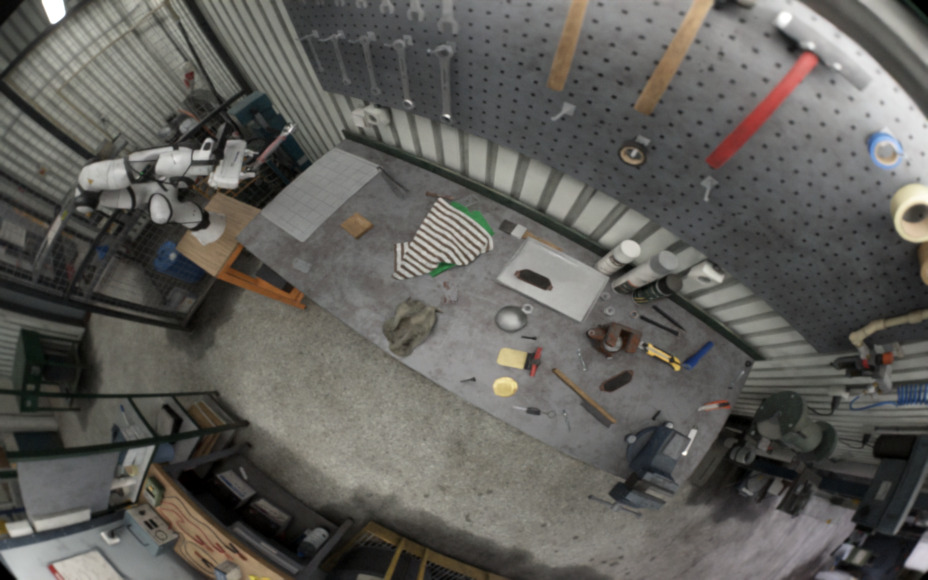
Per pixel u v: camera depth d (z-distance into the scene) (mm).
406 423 1660
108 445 577
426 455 1602
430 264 942
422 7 376
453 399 1702
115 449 601
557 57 350
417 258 966
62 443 1302
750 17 131
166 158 531
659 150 473
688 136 401
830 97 145
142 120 1371
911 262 172
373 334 918
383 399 1701
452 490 1534
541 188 865
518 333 917
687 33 201
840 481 571
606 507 1466
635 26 258
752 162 351
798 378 767
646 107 363
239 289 1901
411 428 1651
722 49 211
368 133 1069
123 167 482
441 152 987
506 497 1516
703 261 695
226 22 554
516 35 381
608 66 362
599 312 932
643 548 1326
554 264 976
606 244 935
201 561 615
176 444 1148
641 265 769
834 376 586
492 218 1027
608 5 242
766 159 325
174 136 1112
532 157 718
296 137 1492
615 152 548
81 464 408
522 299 946
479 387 872
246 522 1121
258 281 1760
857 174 196
